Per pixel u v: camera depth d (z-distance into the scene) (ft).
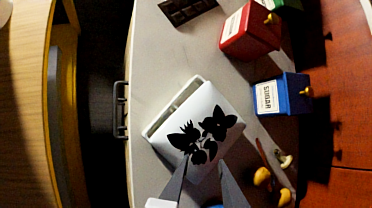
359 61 1.049
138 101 1.117
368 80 0.986
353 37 1.071
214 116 1.095
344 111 1.201
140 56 1.141
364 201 0.907
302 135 1.611
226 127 1.117
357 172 1.032
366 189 0.919
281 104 1.122
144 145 1.107
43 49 1.390
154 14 1.191
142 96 1.127
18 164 1.228
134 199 1.055
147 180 1.093
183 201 1.154
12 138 1.230
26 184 1.234
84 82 3.428
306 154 1.548
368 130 0.984
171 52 1.209
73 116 2.899
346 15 1.092
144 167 1.095
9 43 1.252
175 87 1.199
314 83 1.490
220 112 1.113
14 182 1.186
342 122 1.216
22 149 1.260
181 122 1.039
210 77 1.287
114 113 1.342
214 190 1.231
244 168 1.322
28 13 1.327
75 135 2.904
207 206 1.143
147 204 0.381
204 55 1.286
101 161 3.418
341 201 1.115
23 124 1.285
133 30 1.138
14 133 1.243
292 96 1.082
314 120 1.489
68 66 2.905
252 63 1.421
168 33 1.213
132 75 1.116
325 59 1.362
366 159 0.972
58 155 2.461
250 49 1.177
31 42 1.345
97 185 3.338
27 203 1.207
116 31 3.706
